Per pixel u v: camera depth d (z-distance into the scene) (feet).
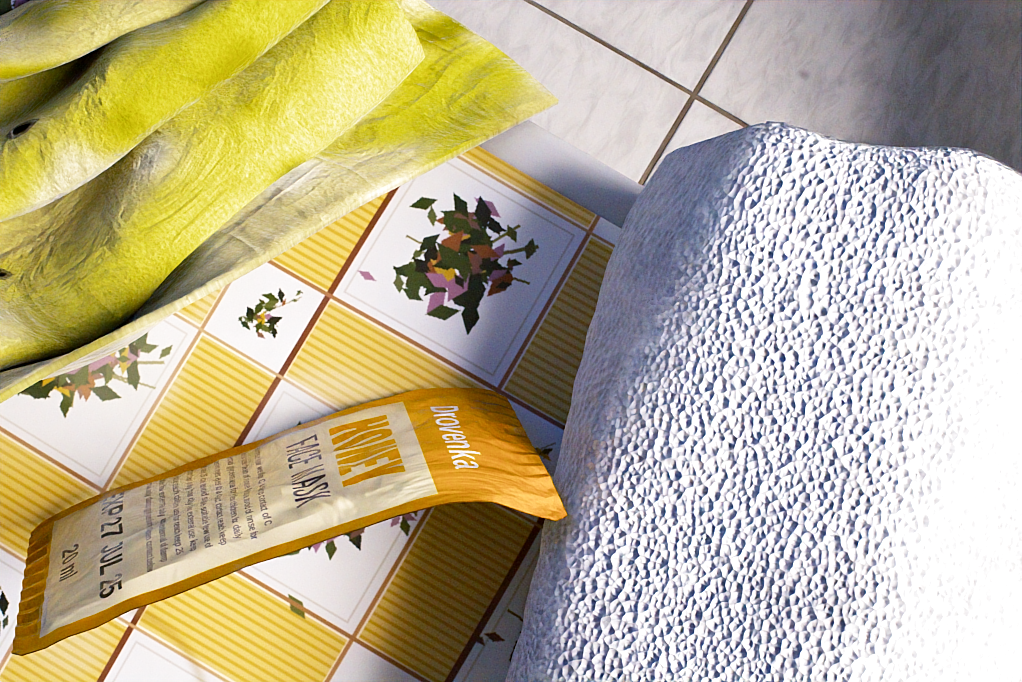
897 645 1.182
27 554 1.390
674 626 1.228
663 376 1.278
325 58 1.464
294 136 1.456
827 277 1.247
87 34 1.454
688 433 1.257
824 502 1.208
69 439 1.459
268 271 1.494
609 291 1.369
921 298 1.223
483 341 1.486
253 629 1.430
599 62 4.510
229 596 1.435
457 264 1.500
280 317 1.486
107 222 1.431
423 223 1.506
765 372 1.246
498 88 1.527
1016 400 1.236
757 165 1.293
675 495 1.253
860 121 4.499
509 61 1.535
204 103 1.454
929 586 1.192
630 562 1.255
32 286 1.438
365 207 1.508
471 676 1.428
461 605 1.440
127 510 1.367
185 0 1.475
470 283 1.497
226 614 1.432
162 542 1.290
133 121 1.428
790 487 1.223
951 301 1.223
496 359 1.483
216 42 1.440
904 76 4.529
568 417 1.360
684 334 1.279
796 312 1.246
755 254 1.264
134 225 1.416
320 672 1.425
